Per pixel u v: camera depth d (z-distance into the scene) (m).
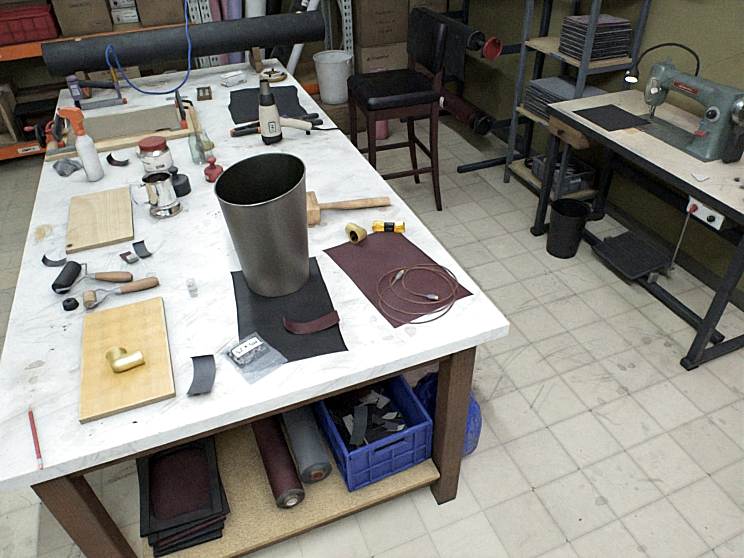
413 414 1.711
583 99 2.651
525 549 1.683
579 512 1.773
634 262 2.620
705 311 2.532
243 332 1.274
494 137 4.139
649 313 2.531
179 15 3.712
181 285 1.422
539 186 3.231
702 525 1.723
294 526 1.555
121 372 1.163
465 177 3.635
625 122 2.410
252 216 1.174
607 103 2.603
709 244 2.607
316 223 1.638
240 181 1.343
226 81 2.645
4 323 2.576
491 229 3.127
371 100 2.742
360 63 4.328
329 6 4.529
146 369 1.168
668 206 2.785
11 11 3.565
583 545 1.687
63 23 3.487
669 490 1.824
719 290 2.011
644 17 2.588
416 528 1.746
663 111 2.513
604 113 2.499
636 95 2.685
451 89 4.618
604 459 1.927
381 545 1.705
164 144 1.907
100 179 1.916
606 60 2.693
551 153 2.748
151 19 3.668
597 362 2.296
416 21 2.866
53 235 1.631
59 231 1.648
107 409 1.083
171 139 2.177
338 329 1.276
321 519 1.571
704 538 1.689
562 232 2.785
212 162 1.846
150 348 1.219
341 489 1.645
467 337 1.249
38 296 1.399
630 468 1.895
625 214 3.086
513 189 3.492
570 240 2.803
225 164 1.983
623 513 1.765
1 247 3.100
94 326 1.281
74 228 1.631
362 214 1.683
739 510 1.758
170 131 2.197
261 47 2.807
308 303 1.352
